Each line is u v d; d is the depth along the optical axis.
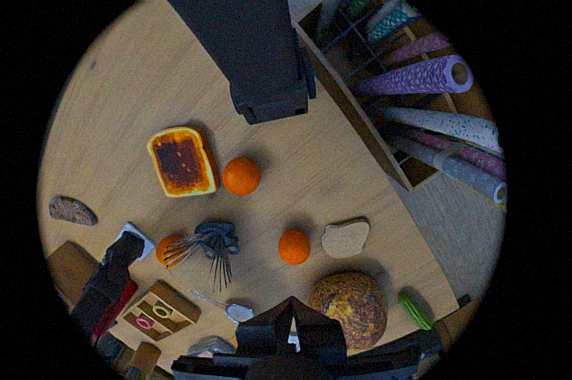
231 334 0.575
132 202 0.418
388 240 0.384
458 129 0.303
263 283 0.468
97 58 0.302
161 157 0.345
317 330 0.130
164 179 0.362
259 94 0.162
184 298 0.529
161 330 0.610
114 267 0.356
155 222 0.432
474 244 1.179
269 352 0.130
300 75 0.166
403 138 0.571
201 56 0.291
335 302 0.372
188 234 0.434
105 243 0.484
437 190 1.071
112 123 0.350
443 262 1.261
